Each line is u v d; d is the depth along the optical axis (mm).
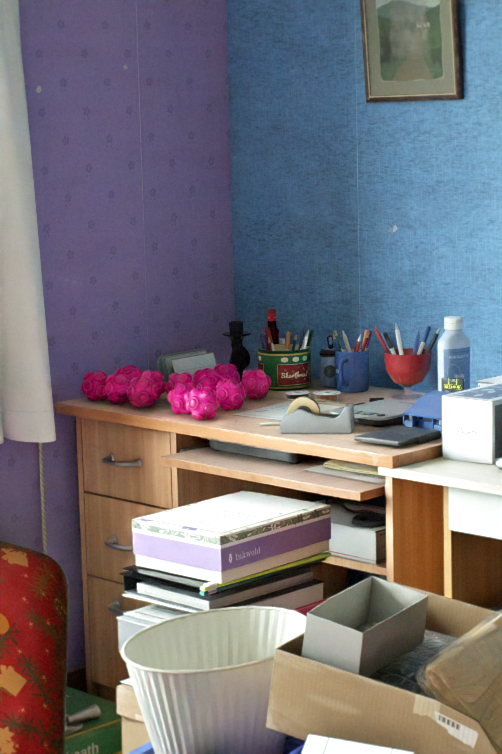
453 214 4054
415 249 4146
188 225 4458
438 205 4081
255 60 4434
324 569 4331
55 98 4128
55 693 3714
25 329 3948
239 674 2949
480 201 3995
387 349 4089
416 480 3403
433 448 3518
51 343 4185
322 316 4381
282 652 2823
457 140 4019
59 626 3846
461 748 2687
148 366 4406
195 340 4510
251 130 4474
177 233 4434
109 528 4148
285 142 4396
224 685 2943
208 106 4470
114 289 4306
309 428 3676
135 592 3614
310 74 4310
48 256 4156
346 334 4333
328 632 2799
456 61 3966
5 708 3598
